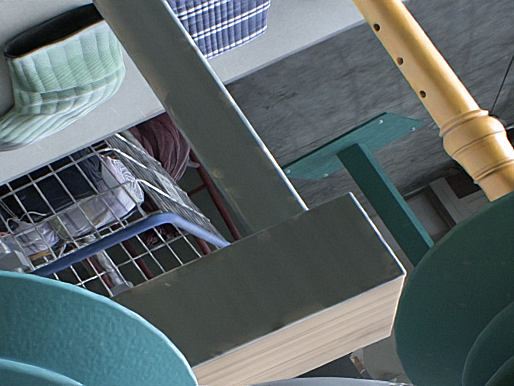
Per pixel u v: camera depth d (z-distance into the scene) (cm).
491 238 8.8
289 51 97.0
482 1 392.0
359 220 35.9
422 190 699.3
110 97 90.0
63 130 92.7
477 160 54.4
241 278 36.1
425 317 9.3
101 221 254.4
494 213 8.7
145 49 38.6
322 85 408.7
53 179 227.7
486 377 8.9
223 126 38.1
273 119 424.1
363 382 7.8
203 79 38.3
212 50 87.8
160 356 9.6
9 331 9.2
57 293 9.2
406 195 693.0
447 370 9.6
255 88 380.9
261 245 36.1
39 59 76.1
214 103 38.2
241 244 36.1
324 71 394.1
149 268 380.6
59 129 90.1
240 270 36.1
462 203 685.8
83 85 81.8
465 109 54.6
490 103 548.7
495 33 436.4
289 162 496.7
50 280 9.2
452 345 9.3
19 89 79.1
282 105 411.9
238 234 358.2
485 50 453.8
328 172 541.3
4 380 8.8
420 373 9.8
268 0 83.6
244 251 36.1
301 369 58.1
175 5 77.4
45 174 227.4
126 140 242.3
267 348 40.1
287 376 58.8
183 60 38.4
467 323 9.1
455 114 54.7
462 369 9.5
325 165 524.8
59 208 231.6
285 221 36.1
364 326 48.4
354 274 35.7
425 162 621.7
